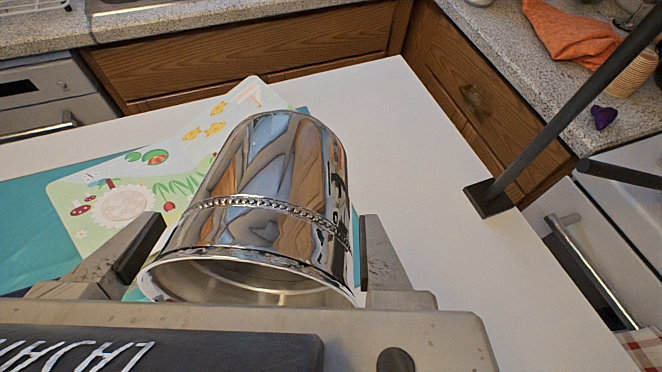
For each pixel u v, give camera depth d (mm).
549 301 447
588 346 419
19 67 711
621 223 533
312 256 90
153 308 61
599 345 420
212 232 88
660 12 255
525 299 448
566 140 601
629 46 280
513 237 497
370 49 1013
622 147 568
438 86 972
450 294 448
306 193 104
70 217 417
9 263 447
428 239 490
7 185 511
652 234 493
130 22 698
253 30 830
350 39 956
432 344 54
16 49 662
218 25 808
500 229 503
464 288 453
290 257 86
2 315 60
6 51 659
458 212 516
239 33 824
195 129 535
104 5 723
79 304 62
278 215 94
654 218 493
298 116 129
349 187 132
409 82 675
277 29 850
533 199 770
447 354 53
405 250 479
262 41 864
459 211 517
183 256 82
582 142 574
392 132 600
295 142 118
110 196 445
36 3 682
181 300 122
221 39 821
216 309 60
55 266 447
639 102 622
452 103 931
